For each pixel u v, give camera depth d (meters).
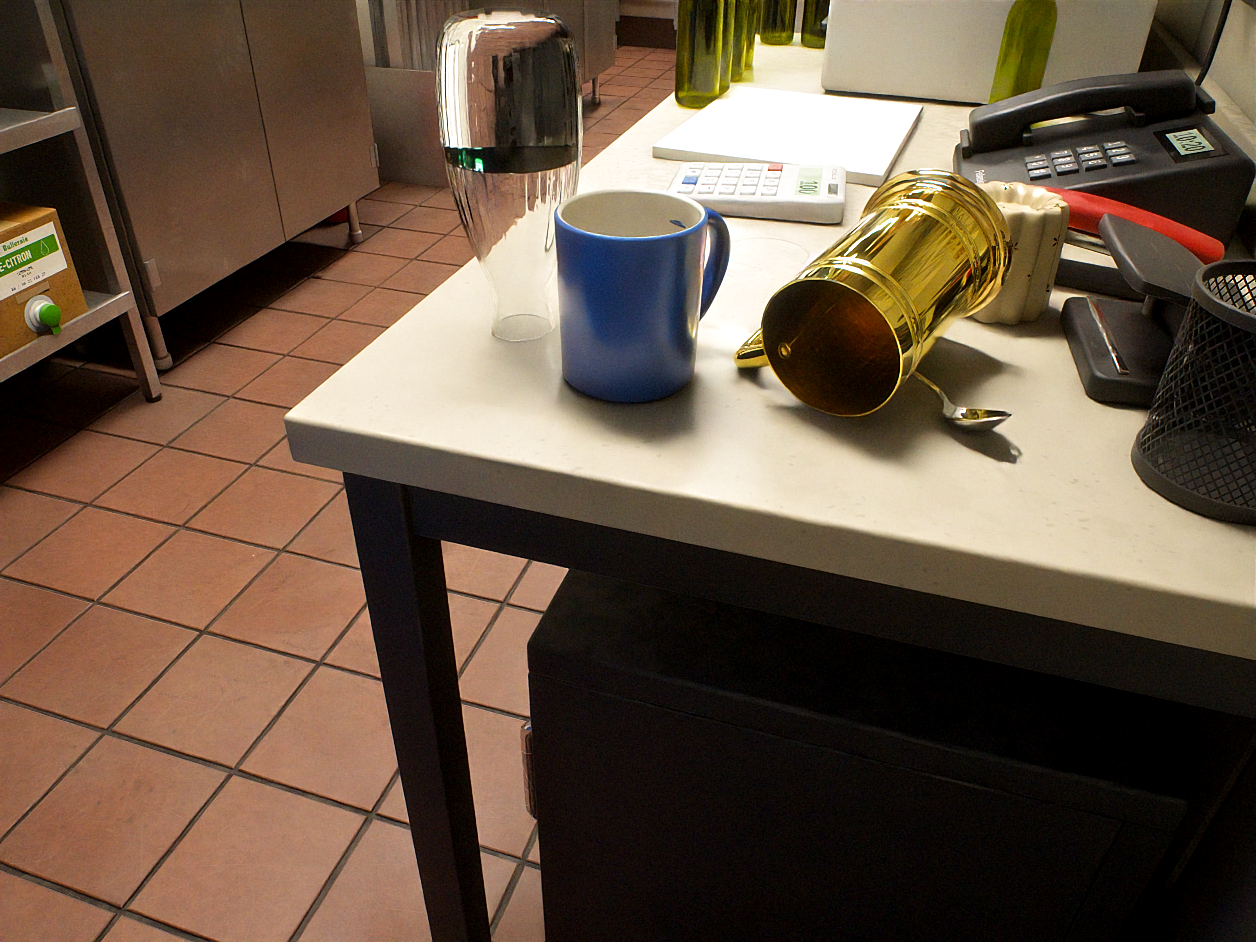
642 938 0.769
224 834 1.127
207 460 1.783
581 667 0.613
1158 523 0.436
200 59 1.914
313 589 1.490
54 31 1.569
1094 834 0.555
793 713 0.577
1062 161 0.759
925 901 0.635
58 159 1.792
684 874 0.702
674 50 5.075
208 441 1.838
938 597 0.446
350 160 2.484
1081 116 1.061
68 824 1.134
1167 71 0.799
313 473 1.754
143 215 1.848
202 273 2.036
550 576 1.524
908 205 0.522
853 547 0.436
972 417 0.505
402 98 2.999
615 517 0.470
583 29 3.600
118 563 1.534
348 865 1.097
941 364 0.562
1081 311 0.589
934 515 0.439
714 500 0.447
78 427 1.878
